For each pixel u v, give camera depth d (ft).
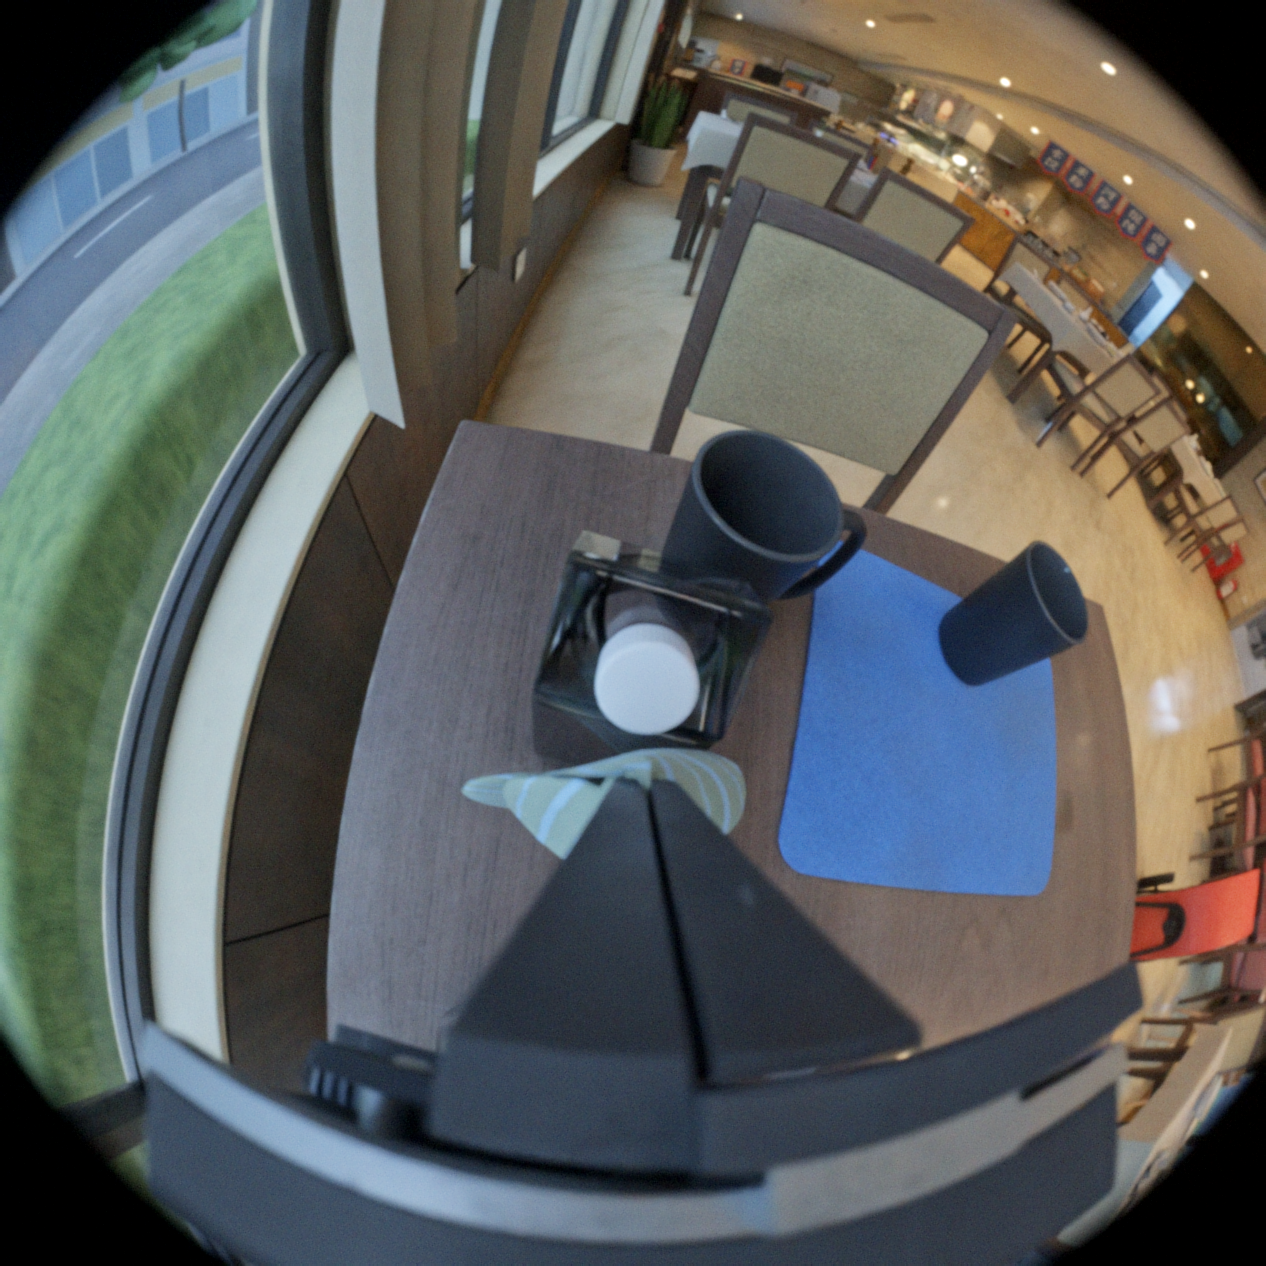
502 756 0.955
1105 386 5.368
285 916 1.605
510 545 1.142
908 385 2.002
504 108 1.458
